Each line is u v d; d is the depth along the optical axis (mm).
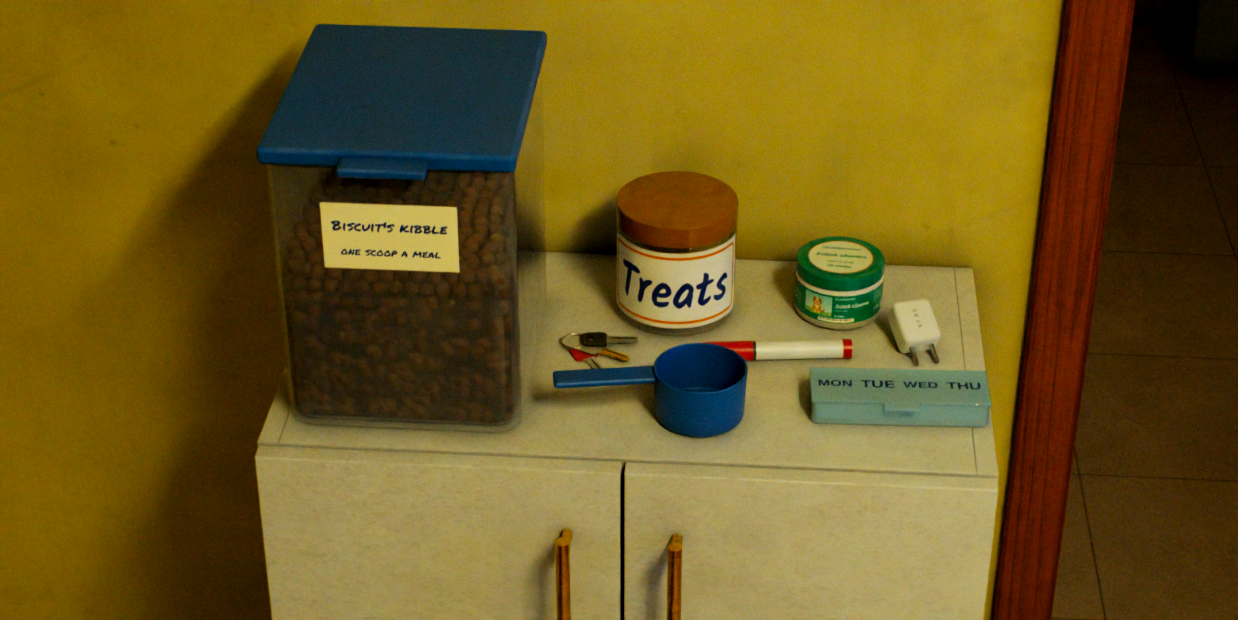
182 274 2142
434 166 1689
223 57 2012
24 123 2065
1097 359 3372
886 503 1777
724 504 1790
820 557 1812
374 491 1810
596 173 2047
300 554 1852
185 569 2341
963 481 1773
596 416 1850
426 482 1801
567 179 2053
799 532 1800
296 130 1719
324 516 1828
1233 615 2840
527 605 1863
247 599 2357
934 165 2016
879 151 2013
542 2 1959
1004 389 2141
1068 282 2054
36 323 2186
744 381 1815
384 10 1975
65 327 2186
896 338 1934
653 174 1982
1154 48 4368
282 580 1868
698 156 2030
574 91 2004
